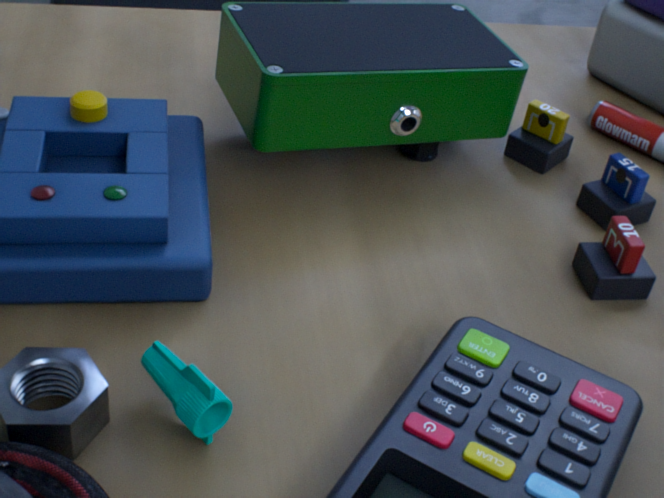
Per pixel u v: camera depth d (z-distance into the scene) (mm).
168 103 429
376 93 365
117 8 505
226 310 321
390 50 377
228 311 320
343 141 374
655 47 460
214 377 295
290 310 324
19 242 305
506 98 391
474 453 260
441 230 372
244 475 266
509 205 392
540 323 333
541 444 267
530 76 494
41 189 309
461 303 337
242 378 296
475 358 292
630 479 280
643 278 343
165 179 325
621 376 316
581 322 336
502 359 292
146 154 336
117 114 356
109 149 351
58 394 280
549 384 285
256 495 261
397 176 401
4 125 363
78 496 239
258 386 294
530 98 473
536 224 383
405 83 367
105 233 308
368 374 304
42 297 309
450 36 399
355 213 375
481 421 272
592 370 294
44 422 253
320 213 373
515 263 360
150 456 268
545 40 534
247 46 359
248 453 272
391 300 335
